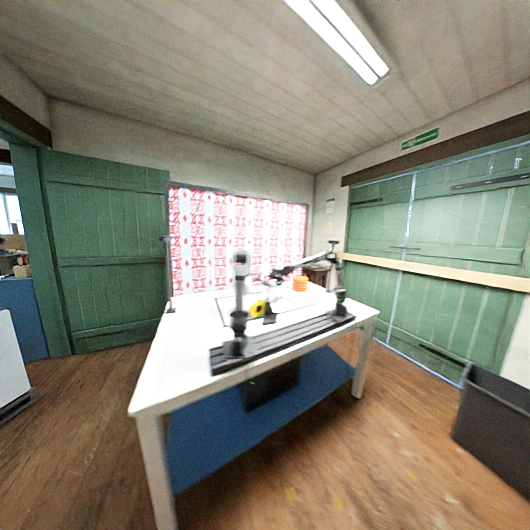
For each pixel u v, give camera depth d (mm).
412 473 774
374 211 1915
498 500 676
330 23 720
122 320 1588
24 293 1245
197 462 660
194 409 882
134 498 659
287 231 1652
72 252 1327
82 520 589
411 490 715
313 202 2863
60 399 1043
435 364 1412
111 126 1416
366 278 2040
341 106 1275
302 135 1700
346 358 1615
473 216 1188
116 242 1478
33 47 858
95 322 1475
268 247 1566
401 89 1080
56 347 1372
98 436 866
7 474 684
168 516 513
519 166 988
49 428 876
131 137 1504
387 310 1807
